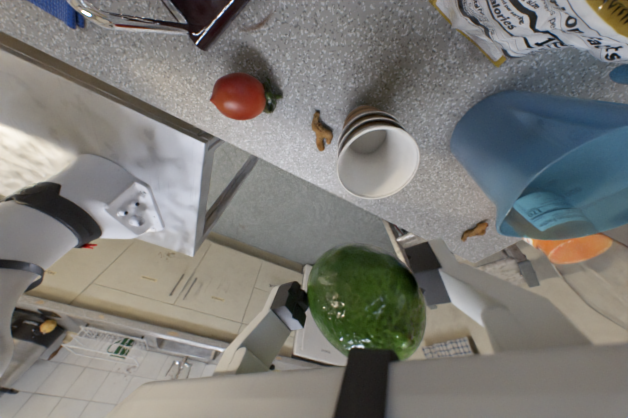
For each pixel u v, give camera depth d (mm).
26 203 303
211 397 58
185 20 225
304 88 277
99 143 379
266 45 250
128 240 1485
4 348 240
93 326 1233
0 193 500
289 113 301
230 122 318
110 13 146
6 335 248
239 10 226
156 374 1486
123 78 290
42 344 1189
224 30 242
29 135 381
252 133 327
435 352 1509
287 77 271
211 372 1633
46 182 337
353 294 74
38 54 322
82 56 276
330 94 279
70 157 407
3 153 416
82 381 1314
